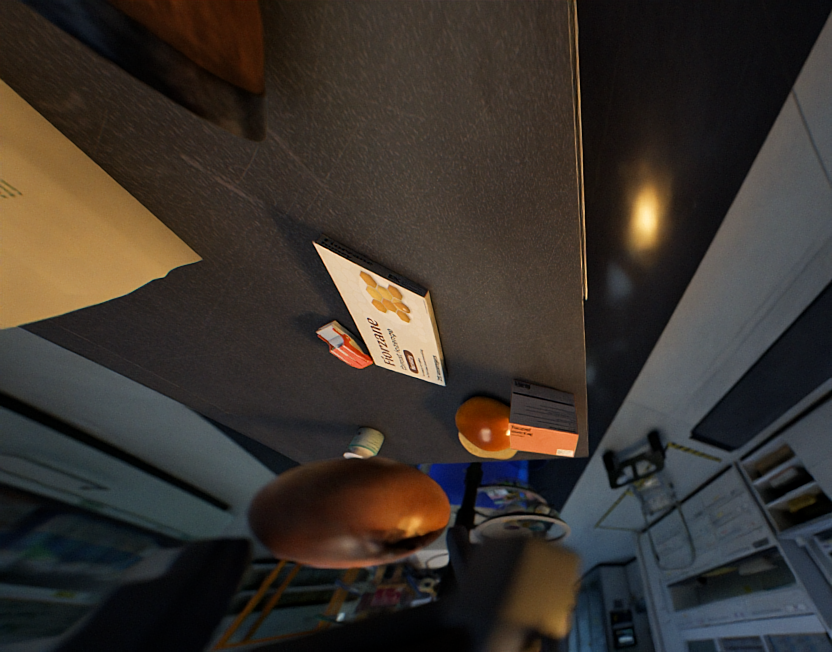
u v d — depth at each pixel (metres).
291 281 0.301
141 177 0.260
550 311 0.337
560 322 0.349
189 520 1.739
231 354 0.355
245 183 0.257
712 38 0.764
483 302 0.321
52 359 1.203
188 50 0.172
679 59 0.770
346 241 0.279
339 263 0.274
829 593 1.884
